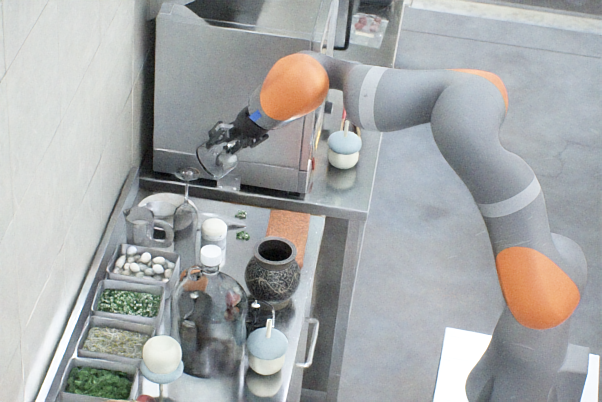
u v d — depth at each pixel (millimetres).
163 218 3480
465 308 4640
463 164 2827
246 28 3367
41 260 2776
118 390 2960
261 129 3119
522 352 3077
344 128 3896
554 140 5467
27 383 2811
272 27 3380
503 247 2931
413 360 4424
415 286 4710
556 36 6110
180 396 3007
